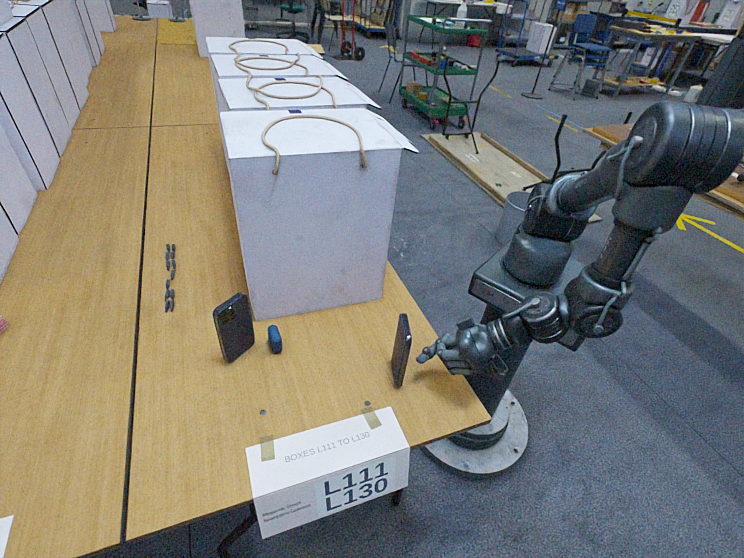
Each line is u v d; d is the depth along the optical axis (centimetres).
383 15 801.1
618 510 141.8
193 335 94.4
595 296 64.9
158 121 193.3
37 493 66.0
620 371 191.7
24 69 138.3
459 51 788.4
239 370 88.0
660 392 183.9
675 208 54.5
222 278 110.6
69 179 144.5
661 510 143.0
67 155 158.5
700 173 50.5
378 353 94.9
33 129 135.1
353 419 81.1
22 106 130.2
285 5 694.5
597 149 426.4
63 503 65.2
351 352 94.5
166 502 66.6
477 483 145.3
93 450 72.1
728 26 717.6
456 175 346.2
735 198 169.7
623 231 59.9
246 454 73.8
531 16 851.5
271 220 82.8
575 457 156.0
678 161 50.1
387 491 81.0
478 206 306.8
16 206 118.7
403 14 795.8
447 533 131.8
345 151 78.5
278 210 81.9
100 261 111.8
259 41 150.5
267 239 85.4
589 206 80.8
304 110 95.0
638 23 565.4
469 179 342.3
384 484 79.6
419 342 98.7
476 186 333.1
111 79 236.4
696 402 181.1
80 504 65.3
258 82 109.5
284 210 82.3
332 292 101.7
